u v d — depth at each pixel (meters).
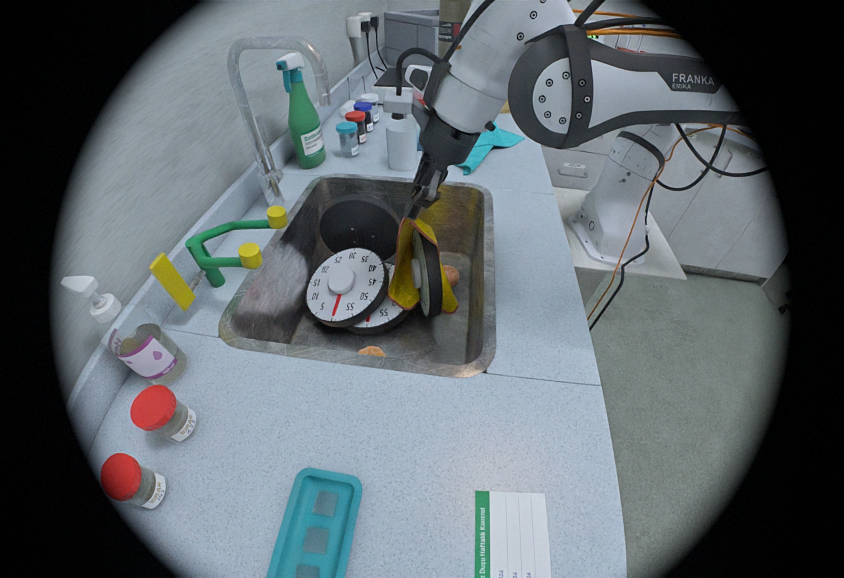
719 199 1.379
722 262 1.652
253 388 0.393
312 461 0.339
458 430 0.364
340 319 0.638
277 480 0.325
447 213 0.757
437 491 0.322
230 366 0.412
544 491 0.321
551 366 0.418
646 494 1.061
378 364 0.416
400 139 0.680
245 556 0.276
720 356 1.436
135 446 0.336
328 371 0.410
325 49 0.918
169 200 0.468
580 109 0.253
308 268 0.714
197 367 0.409
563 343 0.441
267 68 0.658
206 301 0.483
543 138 0.295
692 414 1.252
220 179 0.580
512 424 0.369
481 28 0.304
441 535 0.296
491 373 0.412
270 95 0.691
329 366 0.415
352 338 0.674
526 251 0.564
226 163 0.589
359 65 1.181
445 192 0.715
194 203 0.523
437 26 1.114
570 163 1.397
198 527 0.288
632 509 1.032
